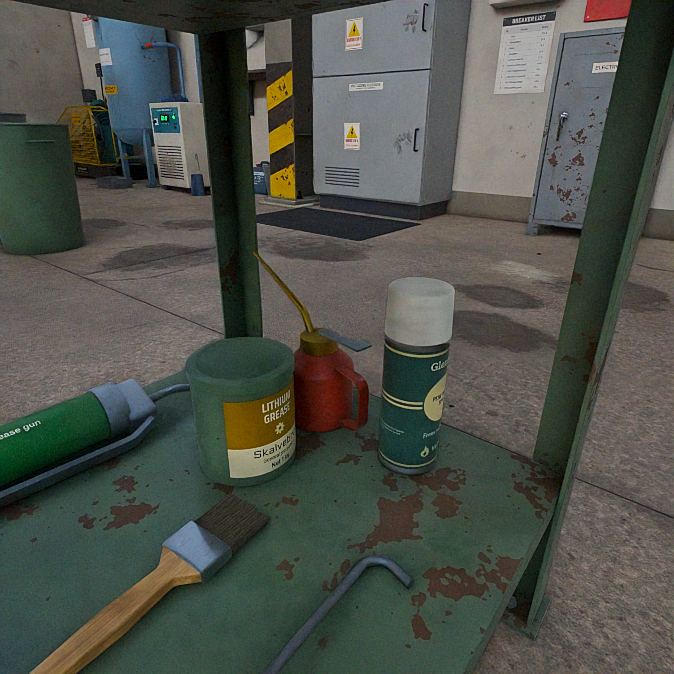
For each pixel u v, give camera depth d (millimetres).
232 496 453
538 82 2718
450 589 372
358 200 3291
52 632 337
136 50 4158
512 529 429
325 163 3315
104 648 323
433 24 2570
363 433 562
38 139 1977
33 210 2058
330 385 536
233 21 511
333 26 2952
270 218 3033
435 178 3019
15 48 5234
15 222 2061
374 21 2773
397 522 435
